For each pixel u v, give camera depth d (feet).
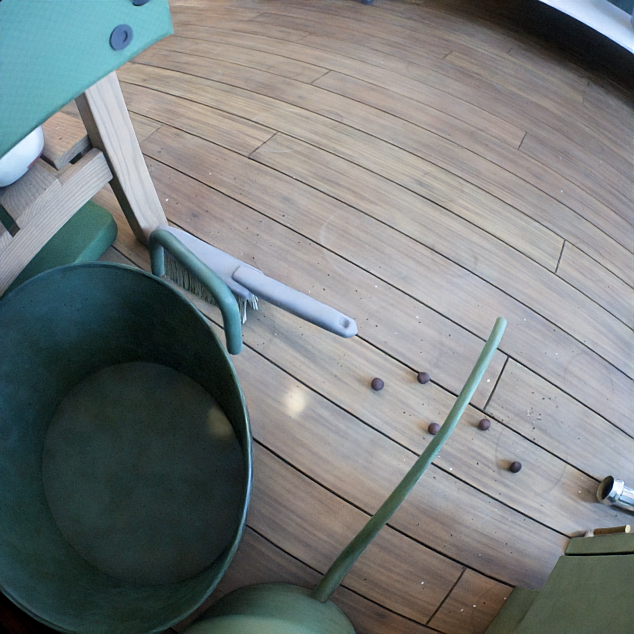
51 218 1.192
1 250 1.025
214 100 2.347
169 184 1.970
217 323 1.611
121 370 1.482
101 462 1.303
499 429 1.432
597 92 2.885
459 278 1.741
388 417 1.455
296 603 0.902
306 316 1.378
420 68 2.636
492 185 2.035
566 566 0.887
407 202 1.937
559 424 1.435
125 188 1.421
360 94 2.392
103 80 1.022
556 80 2.844
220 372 1.080
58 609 0.668
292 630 0.694
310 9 3.237
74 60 0.426
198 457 1.345
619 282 1.779
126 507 1.232
